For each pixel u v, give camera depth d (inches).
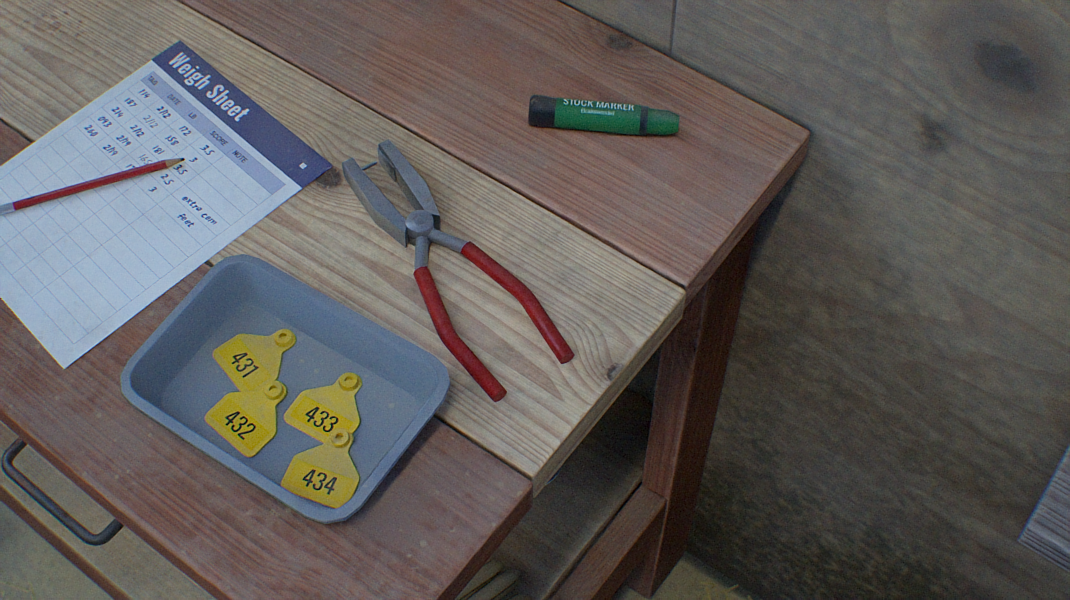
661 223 44.57
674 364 56.17
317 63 48.75
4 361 41.74
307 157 46.19
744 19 45.55
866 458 58.72
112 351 41.95
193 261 43.83
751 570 72.78
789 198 50.41
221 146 46.59
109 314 42.69
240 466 37.93
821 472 61.77
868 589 66.35
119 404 40.87
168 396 40.85
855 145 46.31
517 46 49.10
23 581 75.12
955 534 58.28
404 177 44.66
